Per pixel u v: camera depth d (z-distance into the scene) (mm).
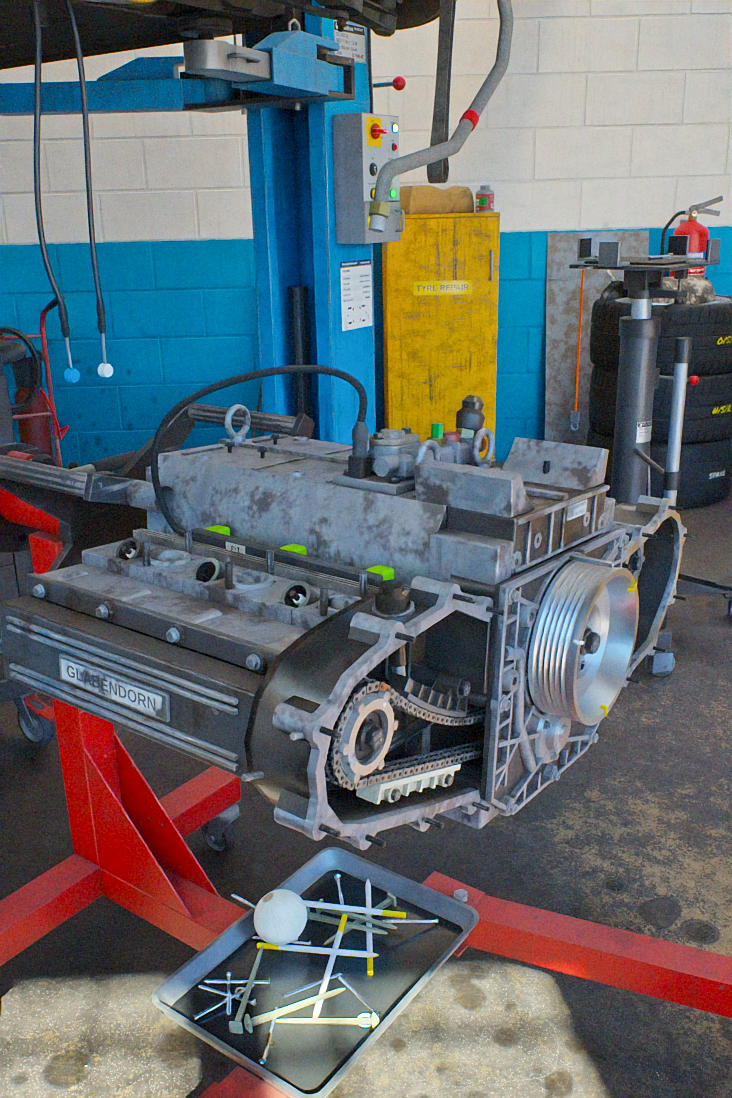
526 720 1021
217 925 1587
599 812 2155
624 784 2255
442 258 4318
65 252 4633
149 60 2874
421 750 1023
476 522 972
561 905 1876
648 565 1414
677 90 4465
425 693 898
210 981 1437
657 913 1849
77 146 4480
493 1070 1525
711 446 4132
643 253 4670
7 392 2209
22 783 2319
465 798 967
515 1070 1524
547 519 1004
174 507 1198
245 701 806
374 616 822
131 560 1040
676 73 4442
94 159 4500
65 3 1564
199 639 878
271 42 2444
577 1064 1532
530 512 973
